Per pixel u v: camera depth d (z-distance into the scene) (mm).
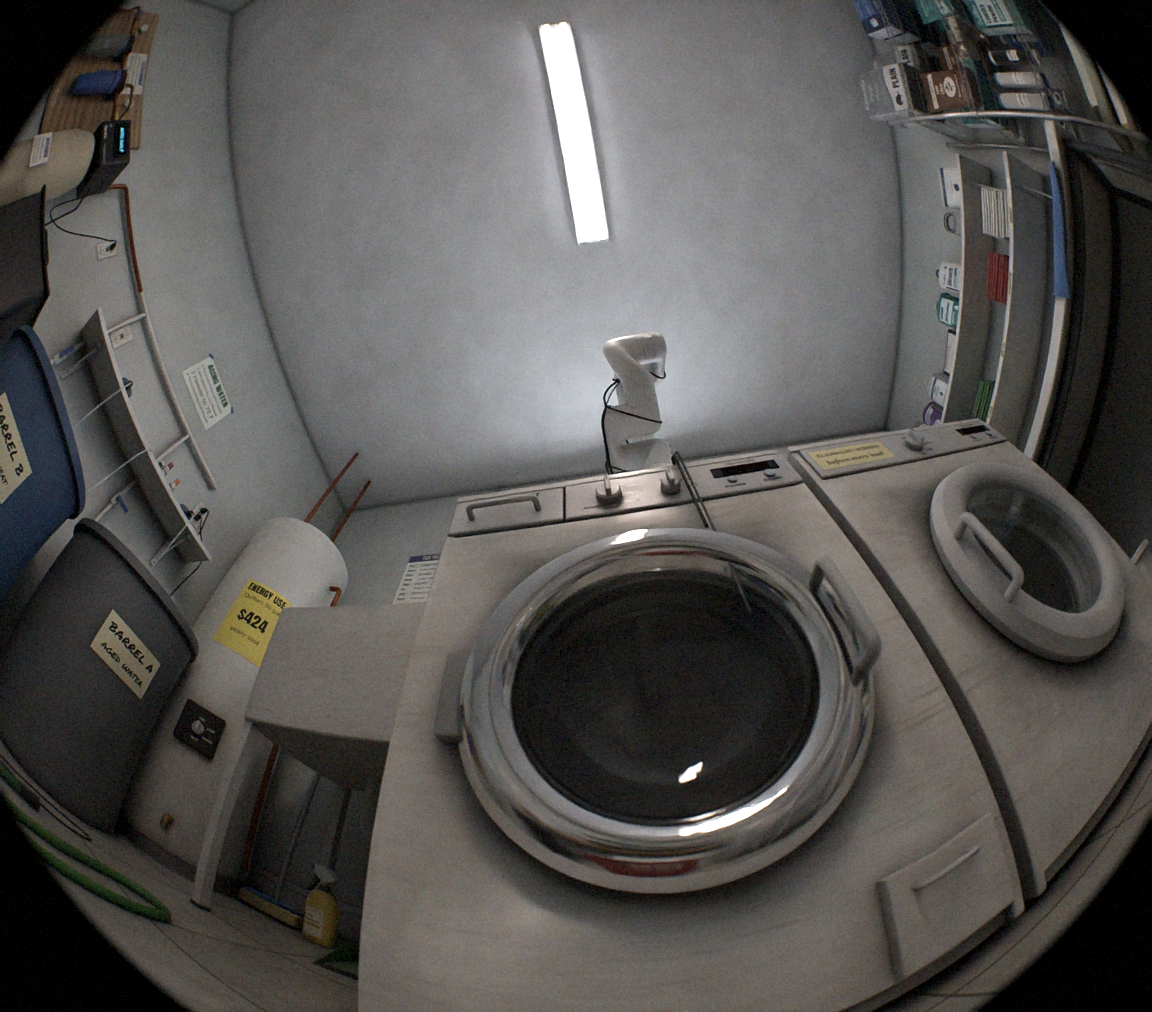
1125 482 517
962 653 348
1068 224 346
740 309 1911
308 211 1487
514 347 1987
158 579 964
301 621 846
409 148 1400
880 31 633
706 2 969
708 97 1313
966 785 214
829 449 781
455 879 263
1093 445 694
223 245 1329
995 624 346
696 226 1686
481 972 170
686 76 1253
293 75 1009
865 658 335
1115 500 577
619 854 250
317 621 843
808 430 2300
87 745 240
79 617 368
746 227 1680
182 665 683
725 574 536
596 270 1800
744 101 1309
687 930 200
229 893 377
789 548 586
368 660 746
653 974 163
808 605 439
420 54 1110
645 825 277
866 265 1743
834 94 1208
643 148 1477
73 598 372
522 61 1200
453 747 401
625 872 236
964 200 910
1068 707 193
